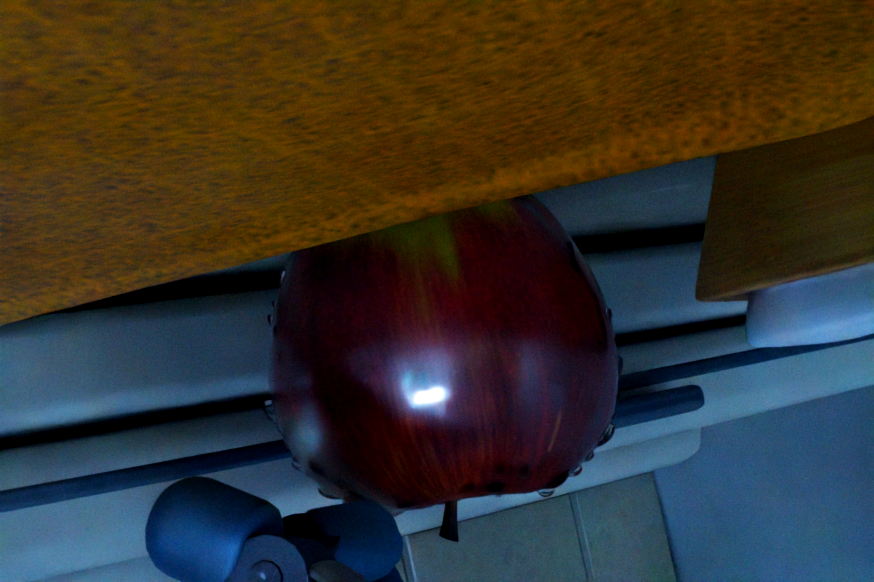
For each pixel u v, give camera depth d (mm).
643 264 460
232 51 138
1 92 139
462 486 299
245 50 139
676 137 226
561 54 166
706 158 357
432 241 297
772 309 322
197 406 368
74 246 225
